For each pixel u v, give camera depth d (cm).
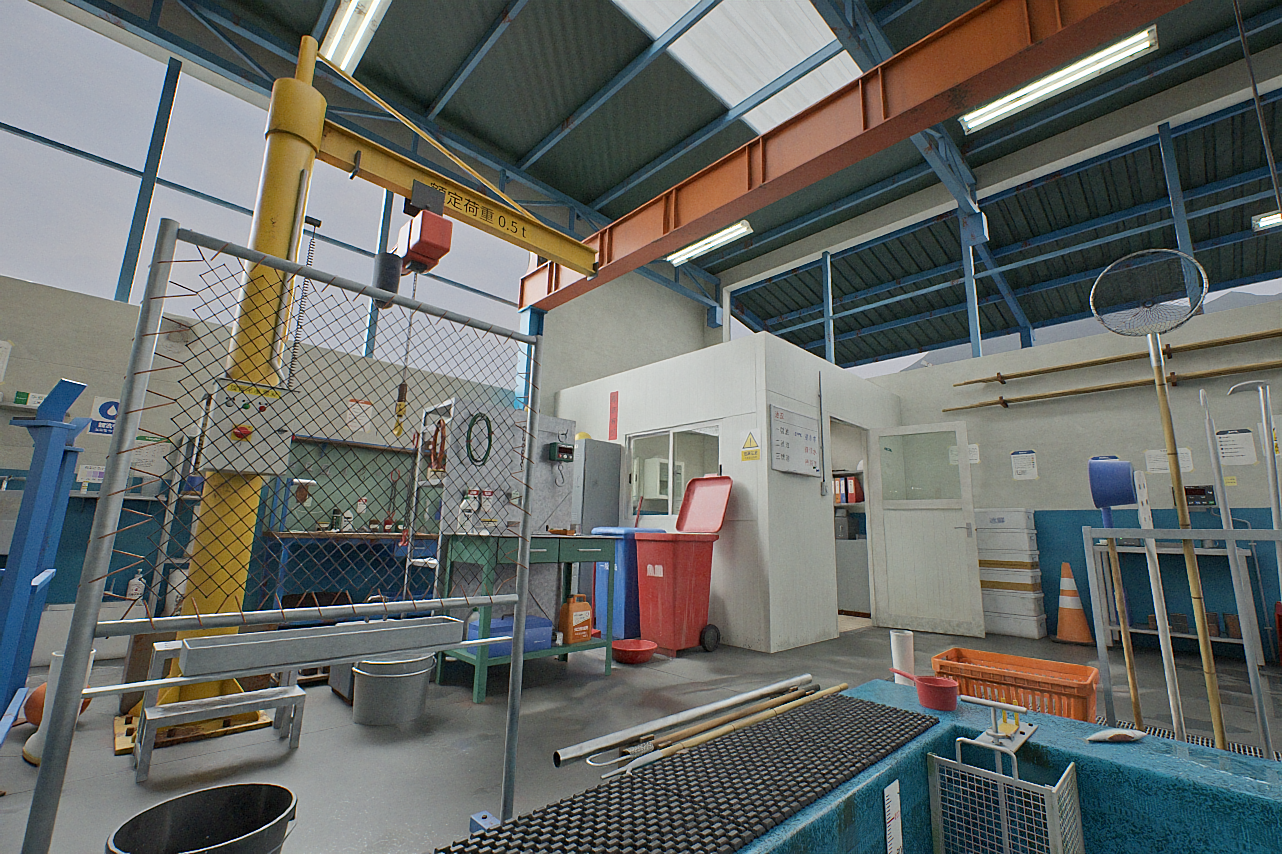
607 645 338.9
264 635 130.5
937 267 794.4
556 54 499.1
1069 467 531.1
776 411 456.6
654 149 619.3
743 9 455.5
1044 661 268.5
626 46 489.2
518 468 371.1
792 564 447.7
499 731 238.3
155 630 105.2
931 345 993.5
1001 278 760.3
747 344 472.8
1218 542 452.3
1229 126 535.0
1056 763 185.3
